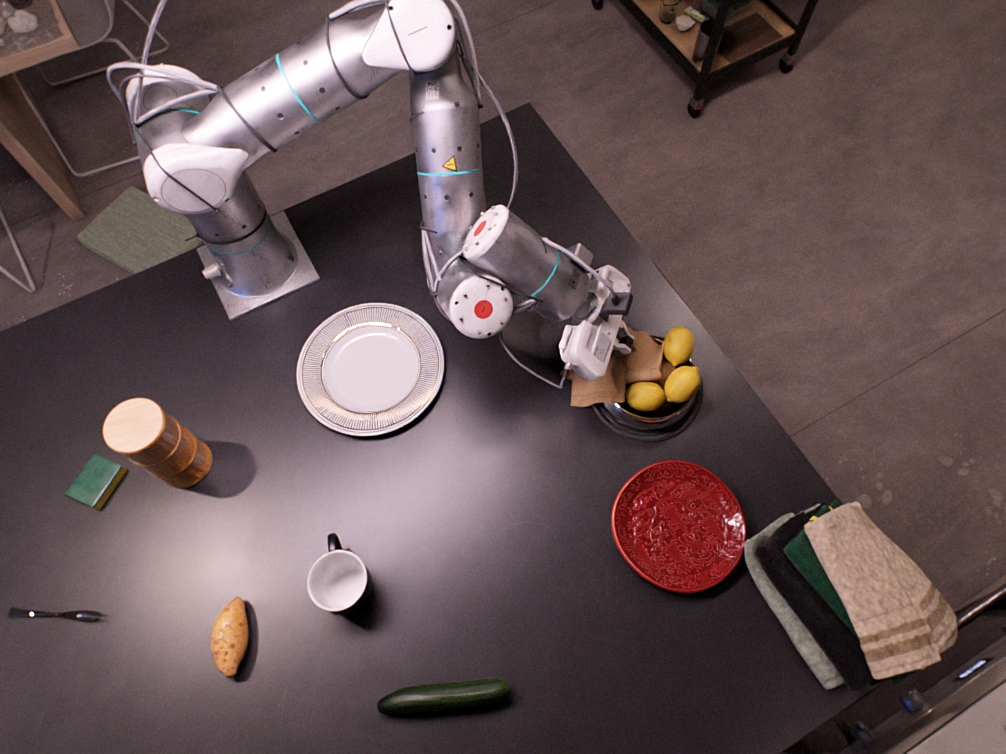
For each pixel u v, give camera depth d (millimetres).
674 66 2867
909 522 2106
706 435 1290
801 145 2692
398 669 1135
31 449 1295
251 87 1009
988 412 2244
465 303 1090
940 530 2095
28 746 1099
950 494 2139
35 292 2465
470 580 1190
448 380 1341
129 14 3019
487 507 1240
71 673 1140
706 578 1166
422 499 1247
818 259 2484
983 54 2866
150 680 1134
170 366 1360
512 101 2802
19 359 1370
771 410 2255
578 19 2982
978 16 2953
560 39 2937
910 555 2067
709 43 2465
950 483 2152
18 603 1185
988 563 2054
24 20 1882
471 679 1128
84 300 1422
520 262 1087
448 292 1114
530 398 1324
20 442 1300
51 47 1895
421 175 1133
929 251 2491
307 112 1027
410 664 1138
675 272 2470
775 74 2841
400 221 1493
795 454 1273
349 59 992
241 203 1222
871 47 2893
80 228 2574
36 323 1401
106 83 2861
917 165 2646
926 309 2397
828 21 2956
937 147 2679
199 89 1102
